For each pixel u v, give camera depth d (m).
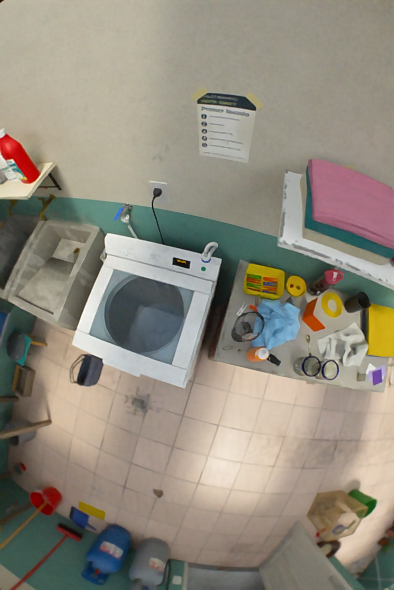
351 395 1.561
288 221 0.426
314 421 1.506
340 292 0.980
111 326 1.022
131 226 1.015
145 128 0.465
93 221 1.052
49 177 0.727
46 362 1.649
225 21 0.156
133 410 1.553
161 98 0.367
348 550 0.810
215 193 0.665
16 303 0.942
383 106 0.203
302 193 0.451
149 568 0.659
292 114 0.331
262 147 0.447
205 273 0.915
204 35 0.195
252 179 0.563
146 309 1.405
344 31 0.096
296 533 1.007
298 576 0.502
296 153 0.428
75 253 1.237
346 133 0.314
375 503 0.888
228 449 1.454
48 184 0.780
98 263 1.176
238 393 1.608
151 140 0.505
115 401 1.572
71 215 1.036
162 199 0.753
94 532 1.059
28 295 1.002
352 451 1.370
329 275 0.790
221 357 0.886
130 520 1.170
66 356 1.677
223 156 0.512
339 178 0.365
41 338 1.720
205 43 0.214
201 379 1.645
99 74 0.292
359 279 0.830
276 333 0.884
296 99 0.292
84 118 0.433
